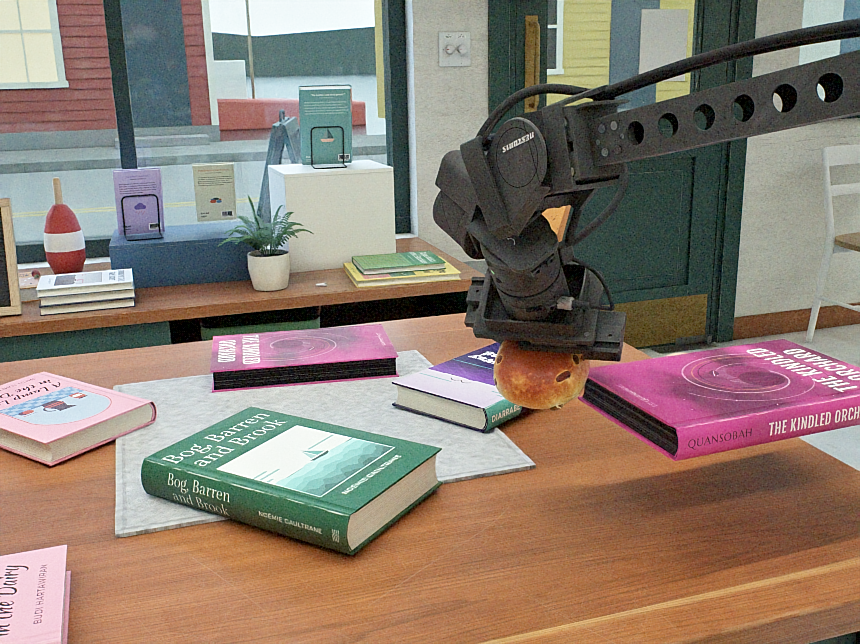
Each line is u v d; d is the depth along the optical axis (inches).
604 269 142.34
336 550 30.76
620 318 31.35
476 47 126.61
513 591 28.66
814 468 36.69
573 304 29.76
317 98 110.09
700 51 137.90
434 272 105.05
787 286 153.93
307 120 111.26
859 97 19.22
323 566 30.30
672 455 29.53
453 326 57.21
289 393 45.73
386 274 104.55
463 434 40.30
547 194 26.04
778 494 34.60
